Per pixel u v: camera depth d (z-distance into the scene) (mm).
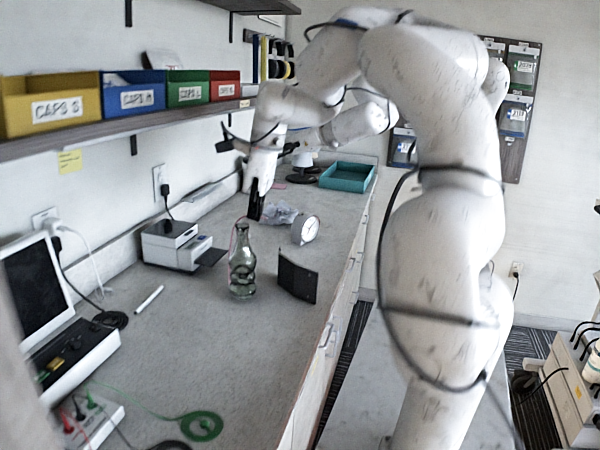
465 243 299
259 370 738
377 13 462
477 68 409
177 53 1157
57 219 794
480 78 420
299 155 1982
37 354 654
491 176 348
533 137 1955
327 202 1736
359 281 2583
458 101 337
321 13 2078
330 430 566
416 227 318
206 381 701
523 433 1529
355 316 2445
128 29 955
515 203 2106
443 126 350
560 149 1925
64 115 543
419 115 362
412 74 345
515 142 1982
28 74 692
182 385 686
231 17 1497
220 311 922
